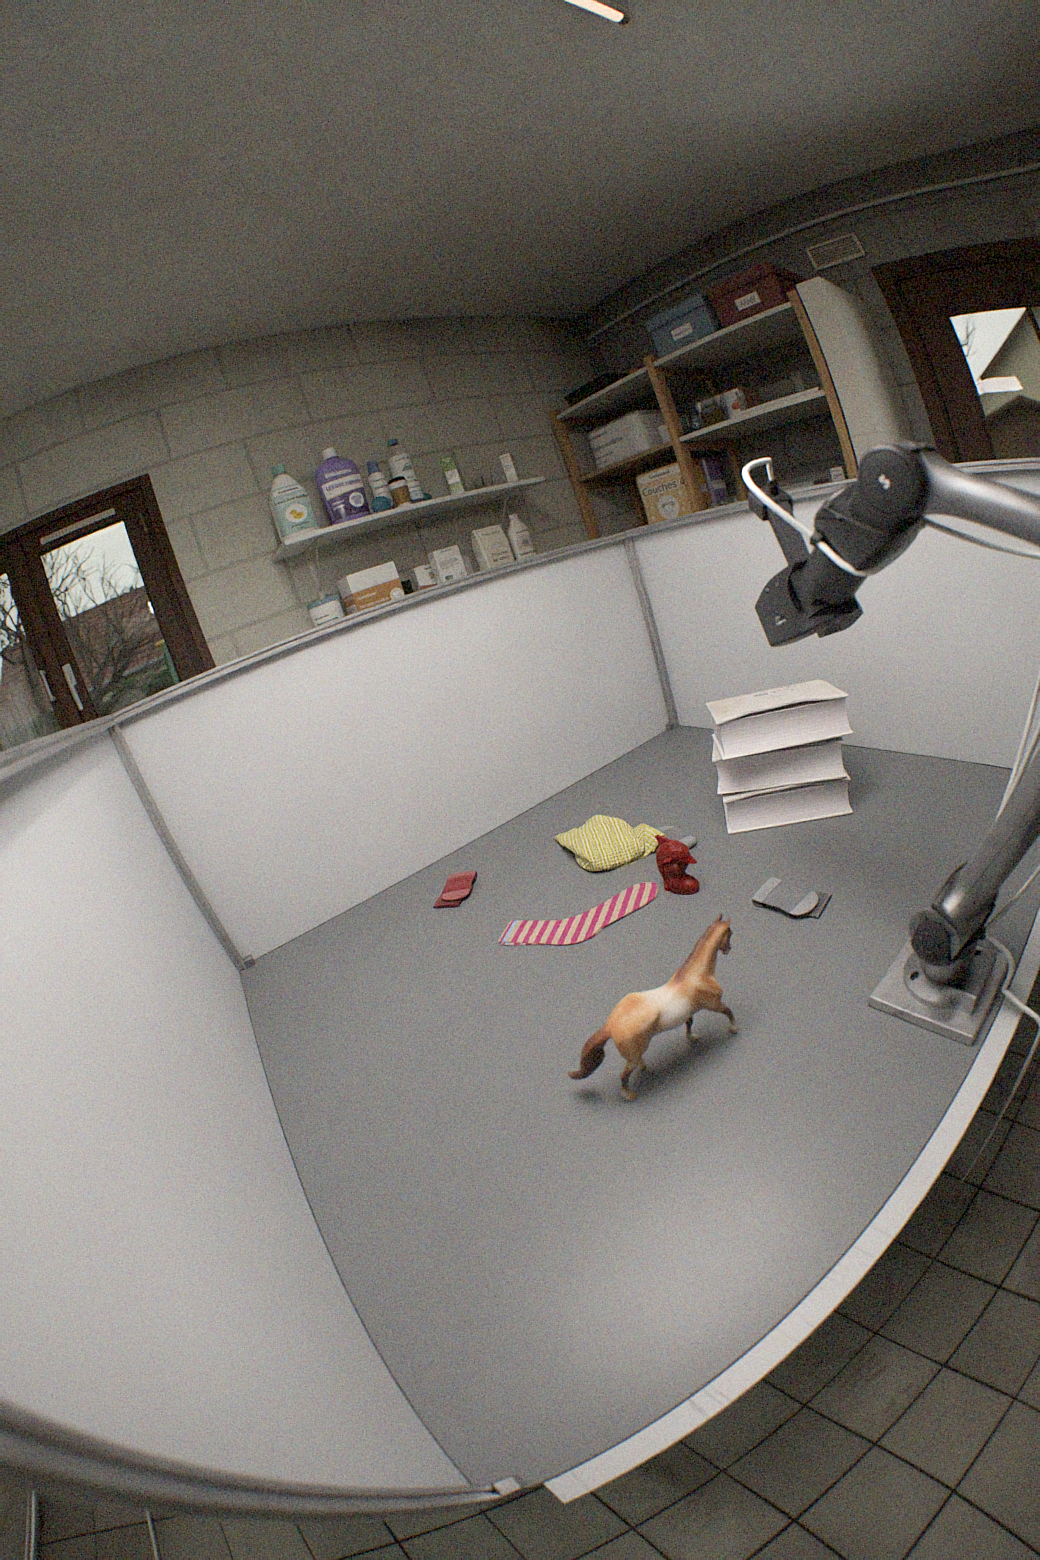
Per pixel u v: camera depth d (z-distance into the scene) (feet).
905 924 2.028
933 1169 1.064
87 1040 0.960
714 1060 1.839
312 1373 0.694
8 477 3.880
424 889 3.818
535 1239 1.385
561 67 1.580
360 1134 1.981
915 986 1.631
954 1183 2.339
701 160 2.902
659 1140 1.607
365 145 2.294
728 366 5.653
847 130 1.813
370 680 3.719
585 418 7.200
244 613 5.515
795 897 2.425
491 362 6.473
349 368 5.568
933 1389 0.941
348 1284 1.324
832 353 3.652
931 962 1.476
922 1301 1.647
